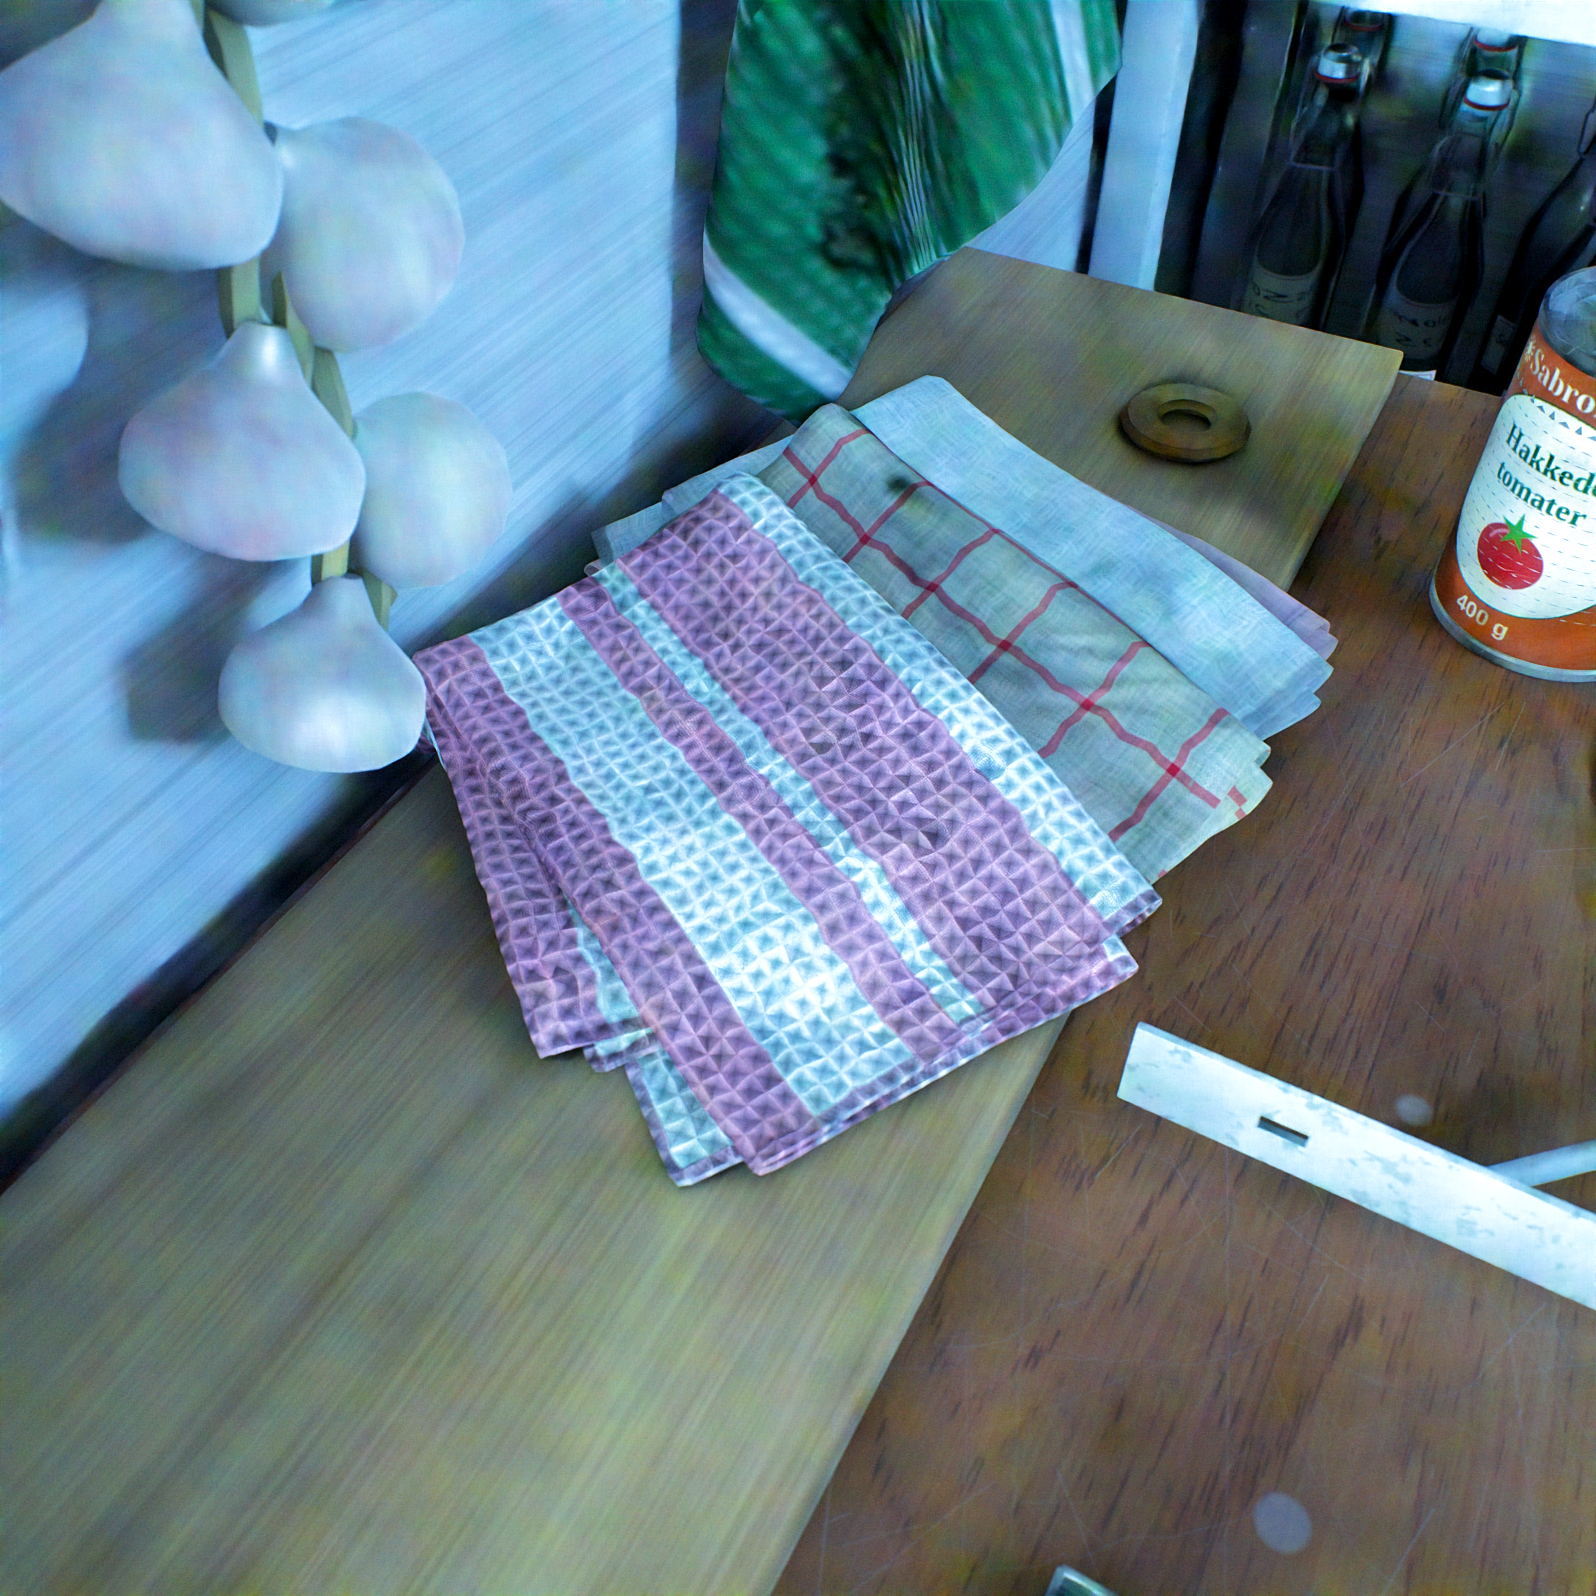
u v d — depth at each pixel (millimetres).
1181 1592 293
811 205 484
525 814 387
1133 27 792
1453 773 448
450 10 367
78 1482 293
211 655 374
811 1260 323
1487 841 429
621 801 390
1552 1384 320
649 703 413
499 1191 336
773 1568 284
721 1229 329
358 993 375
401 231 278
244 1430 300
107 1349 312
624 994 357
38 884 351
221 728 387
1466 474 556
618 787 393
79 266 301
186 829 389
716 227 478
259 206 243
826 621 413
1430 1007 389
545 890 374
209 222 235
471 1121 349
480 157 396
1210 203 1156
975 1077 355
